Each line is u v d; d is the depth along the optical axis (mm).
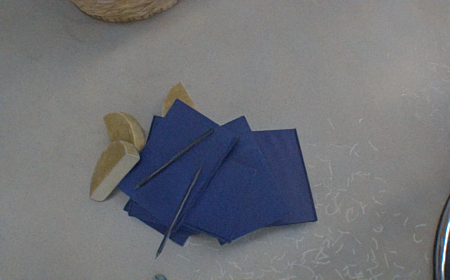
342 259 615
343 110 725
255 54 765
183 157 584
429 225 642
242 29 789
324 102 730
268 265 607
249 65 754
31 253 592
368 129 712
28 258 588
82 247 602
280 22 802
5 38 761
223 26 790
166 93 721
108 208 631
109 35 770
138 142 620
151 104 711
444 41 814
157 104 711
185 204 570
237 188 571
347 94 740
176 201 573
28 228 608
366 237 631
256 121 707
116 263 596
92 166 658
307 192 625
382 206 653
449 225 617
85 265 591
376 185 668
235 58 759
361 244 626
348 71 761
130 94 717
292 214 602
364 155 690
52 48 753
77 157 663
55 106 701
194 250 611
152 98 716
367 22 818
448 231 612
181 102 602
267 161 649
